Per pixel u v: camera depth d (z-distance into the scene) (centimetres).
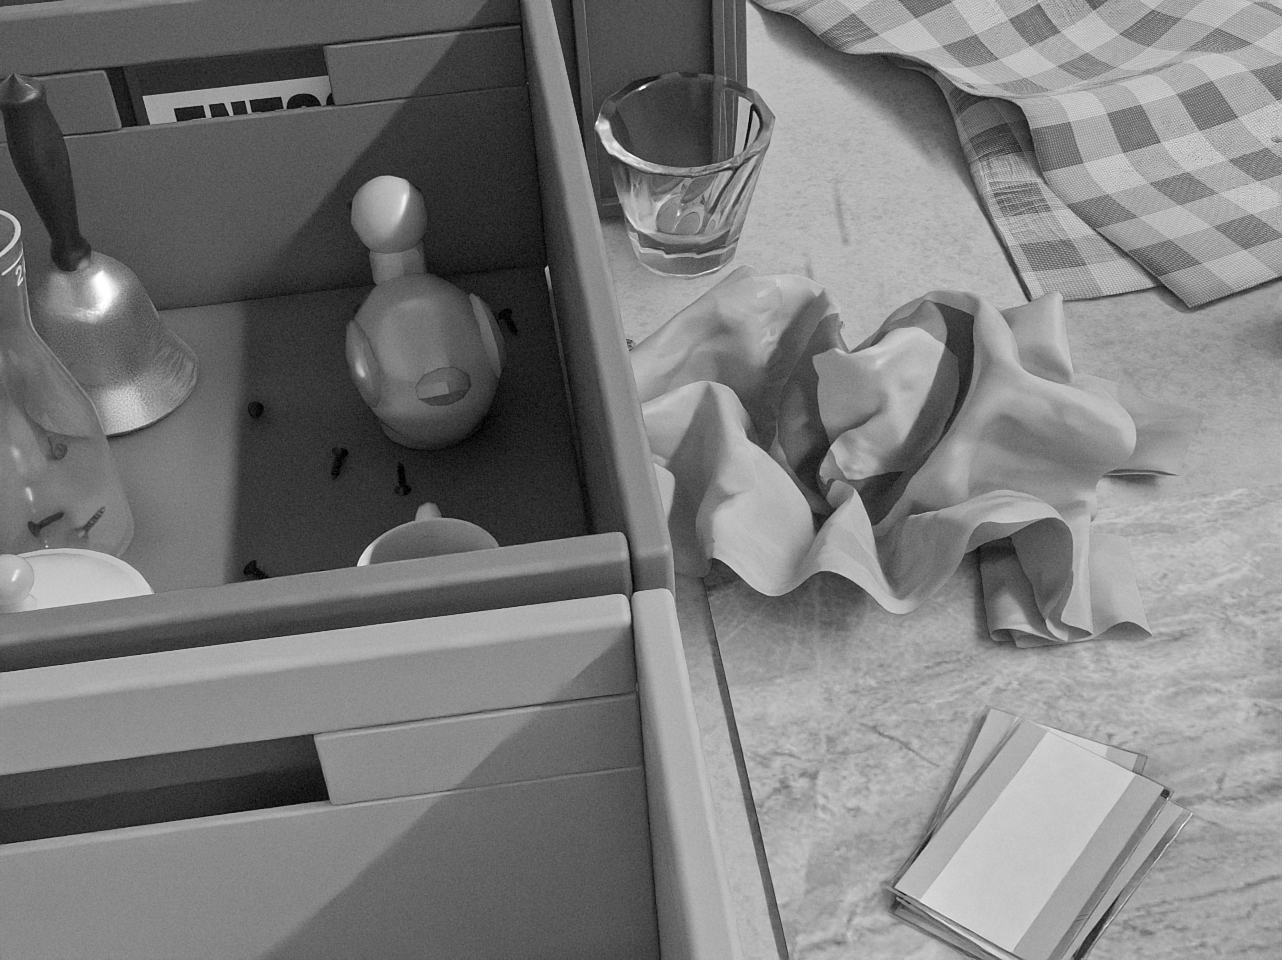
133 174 82.2
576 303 62.2
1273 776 62.7
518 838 52.2
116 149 81.3
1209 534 72.3
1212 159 93.7
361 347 73.9
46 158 73.1
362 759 49.1
